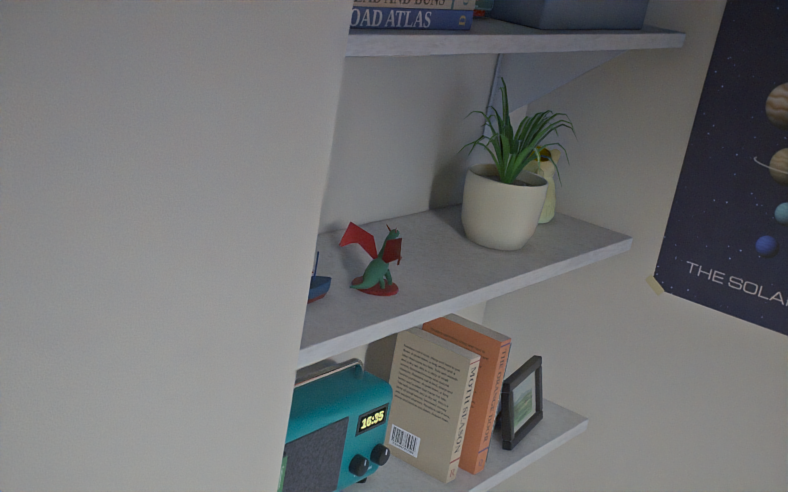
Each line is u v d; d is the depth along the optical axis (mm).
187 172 796
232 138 822
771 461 1723
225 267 862
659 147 1754
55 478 790
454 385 1546
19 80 663
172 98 762
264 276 904
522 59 1733
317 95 886
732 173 1689
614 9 1517
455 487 1575
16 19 649
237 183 842
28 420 752
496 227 1561
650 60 1743
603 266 1842
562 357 1914
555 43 1362
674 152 1740
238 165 837
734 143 1681
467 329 1587
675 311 1778
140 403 834
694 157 1721
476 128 1772
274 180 876
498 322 1983
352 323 1224
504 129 1570
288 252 920
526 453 1711
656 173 1763
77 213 728
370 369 1744
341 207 1544
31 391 746
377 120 1547
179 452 889
